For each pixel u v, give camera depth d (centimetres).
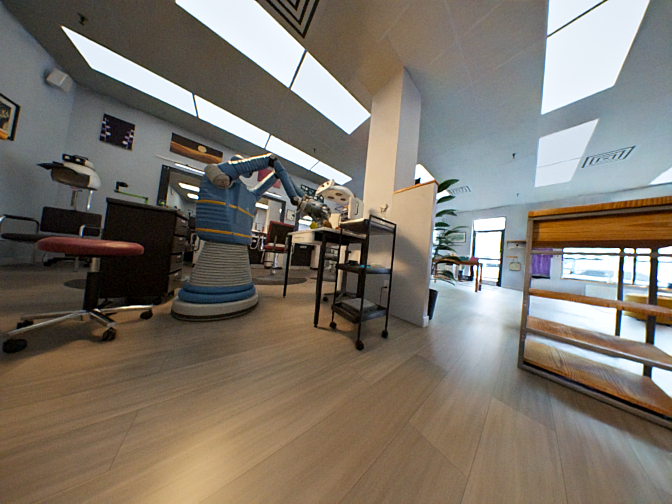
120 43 185.2
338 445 45.2
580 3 123.0
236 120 288.6
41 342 71.0
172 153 313.7
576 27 135.9
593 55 152.0
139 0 148.7
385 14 144.3
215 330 99.4
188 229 236.9
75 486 31.7
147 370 63.7
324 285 278.0
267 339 95.8
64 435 39.8
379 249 184.5
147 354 72.4
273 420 50.3
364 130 283.5
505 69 174.0
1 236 163.4
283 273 368.5
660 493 37.9
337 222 204.6
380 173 195.1
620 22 129.0
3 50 160.6
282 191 455.9
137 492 32.3
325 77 202.8
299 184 488.0
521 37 147.8
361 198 613.9
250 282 141.0
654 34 132.5
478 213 603.4
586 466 43.8
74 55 201.6
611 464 44.5
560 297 82.7
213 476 36.2
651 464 44.6
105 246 80.3
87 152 251.6
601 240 74.6
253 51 182.4
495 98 205.6
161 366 66.6
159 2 149.3
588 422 58.1
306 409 55.1
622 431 55.0
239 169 115.9
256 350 84.4
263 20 155.8
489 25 143.1
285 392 61.0
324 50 176.0
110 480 33.4
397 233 167.1
